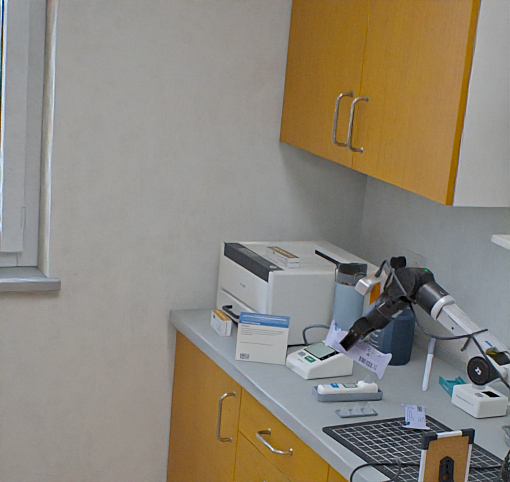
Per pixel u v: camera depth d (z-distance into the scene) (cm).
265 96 328.1
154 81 313.0
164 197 325.3
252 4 317.4
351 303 302.1
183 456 338.4
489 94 250.7
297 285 306.6
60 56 300.0
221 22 315.4
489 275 296.2
